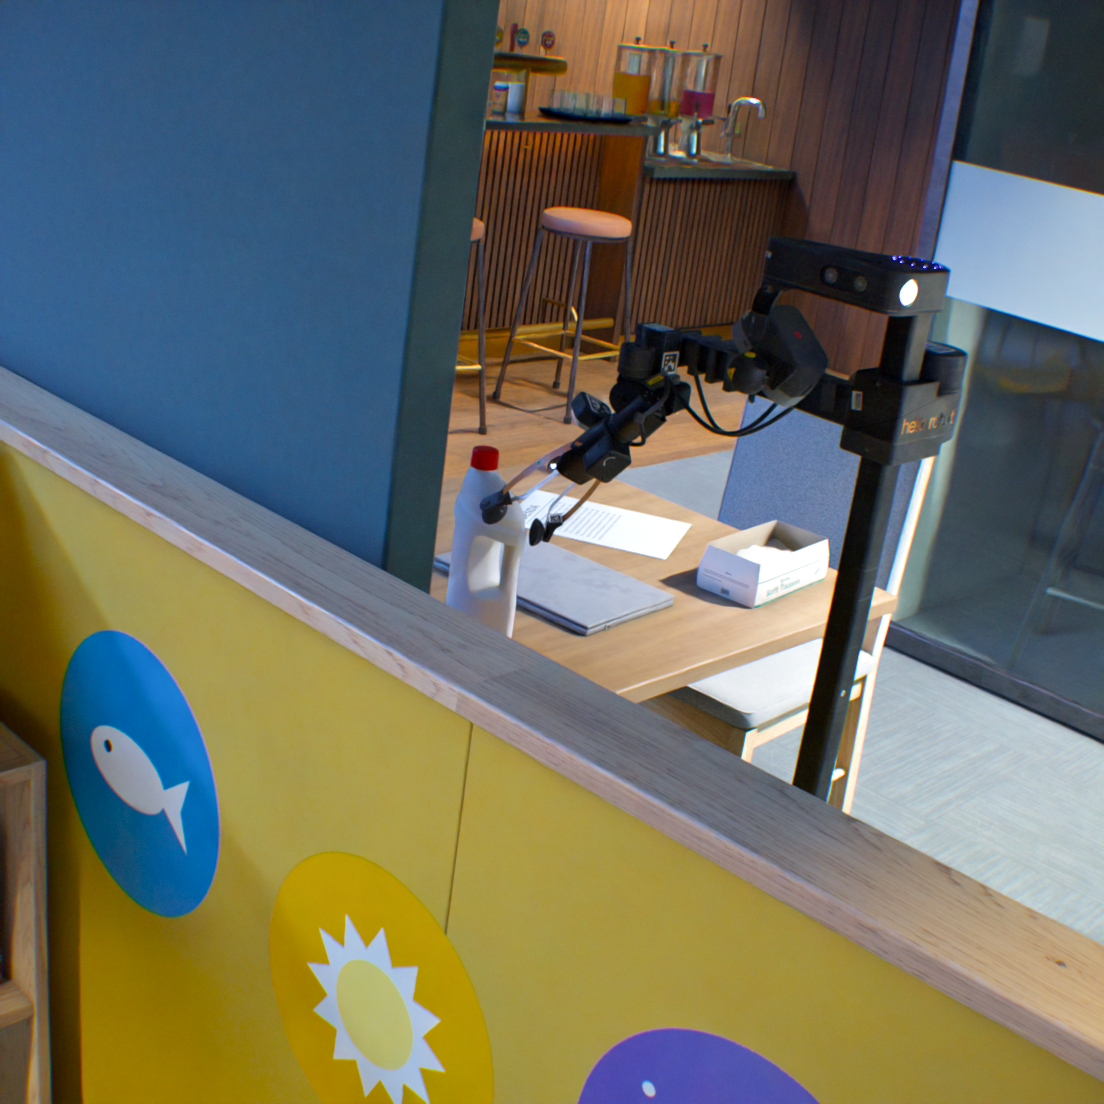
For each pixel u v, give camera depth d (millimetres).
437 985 1401
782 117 7587
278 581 1454
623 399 2045
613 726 1263
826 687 1941
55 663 1816
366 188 1489
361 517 1575
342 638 1393
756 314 1810
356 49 1467
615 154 6955
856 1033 1076
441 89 1406
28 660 1866
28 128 1927
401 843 1403
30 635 1851
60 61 1849
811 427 3143
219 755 1593
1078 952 1024
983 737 3937
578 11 8376
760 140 7702
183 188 1703
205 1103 1752
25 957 1864
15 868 1836
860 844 1131
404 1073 1462
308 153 1542
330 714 1445
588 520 2835
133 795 1735
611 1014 1248
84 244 1870
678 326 7421
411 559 1587
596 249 7129
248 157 1612
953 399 1860
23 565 1834
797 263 1777
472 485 2199
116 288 1832
